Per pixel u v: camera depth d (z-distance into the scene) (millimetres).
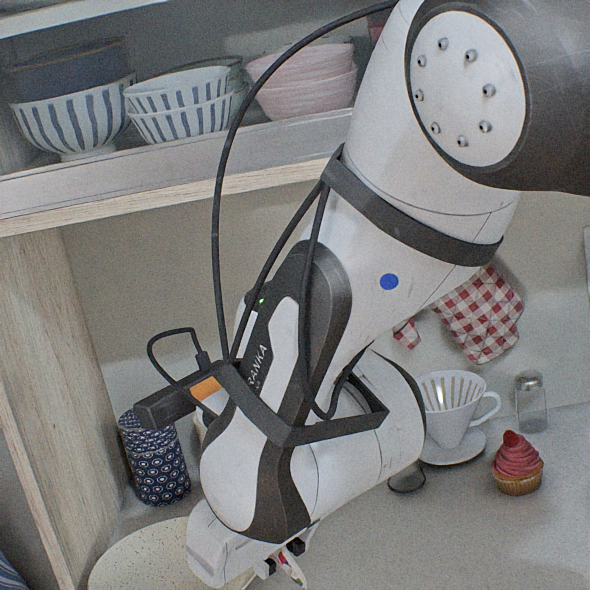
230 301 1351
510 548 1117
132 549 1209
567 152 399
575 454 1270
